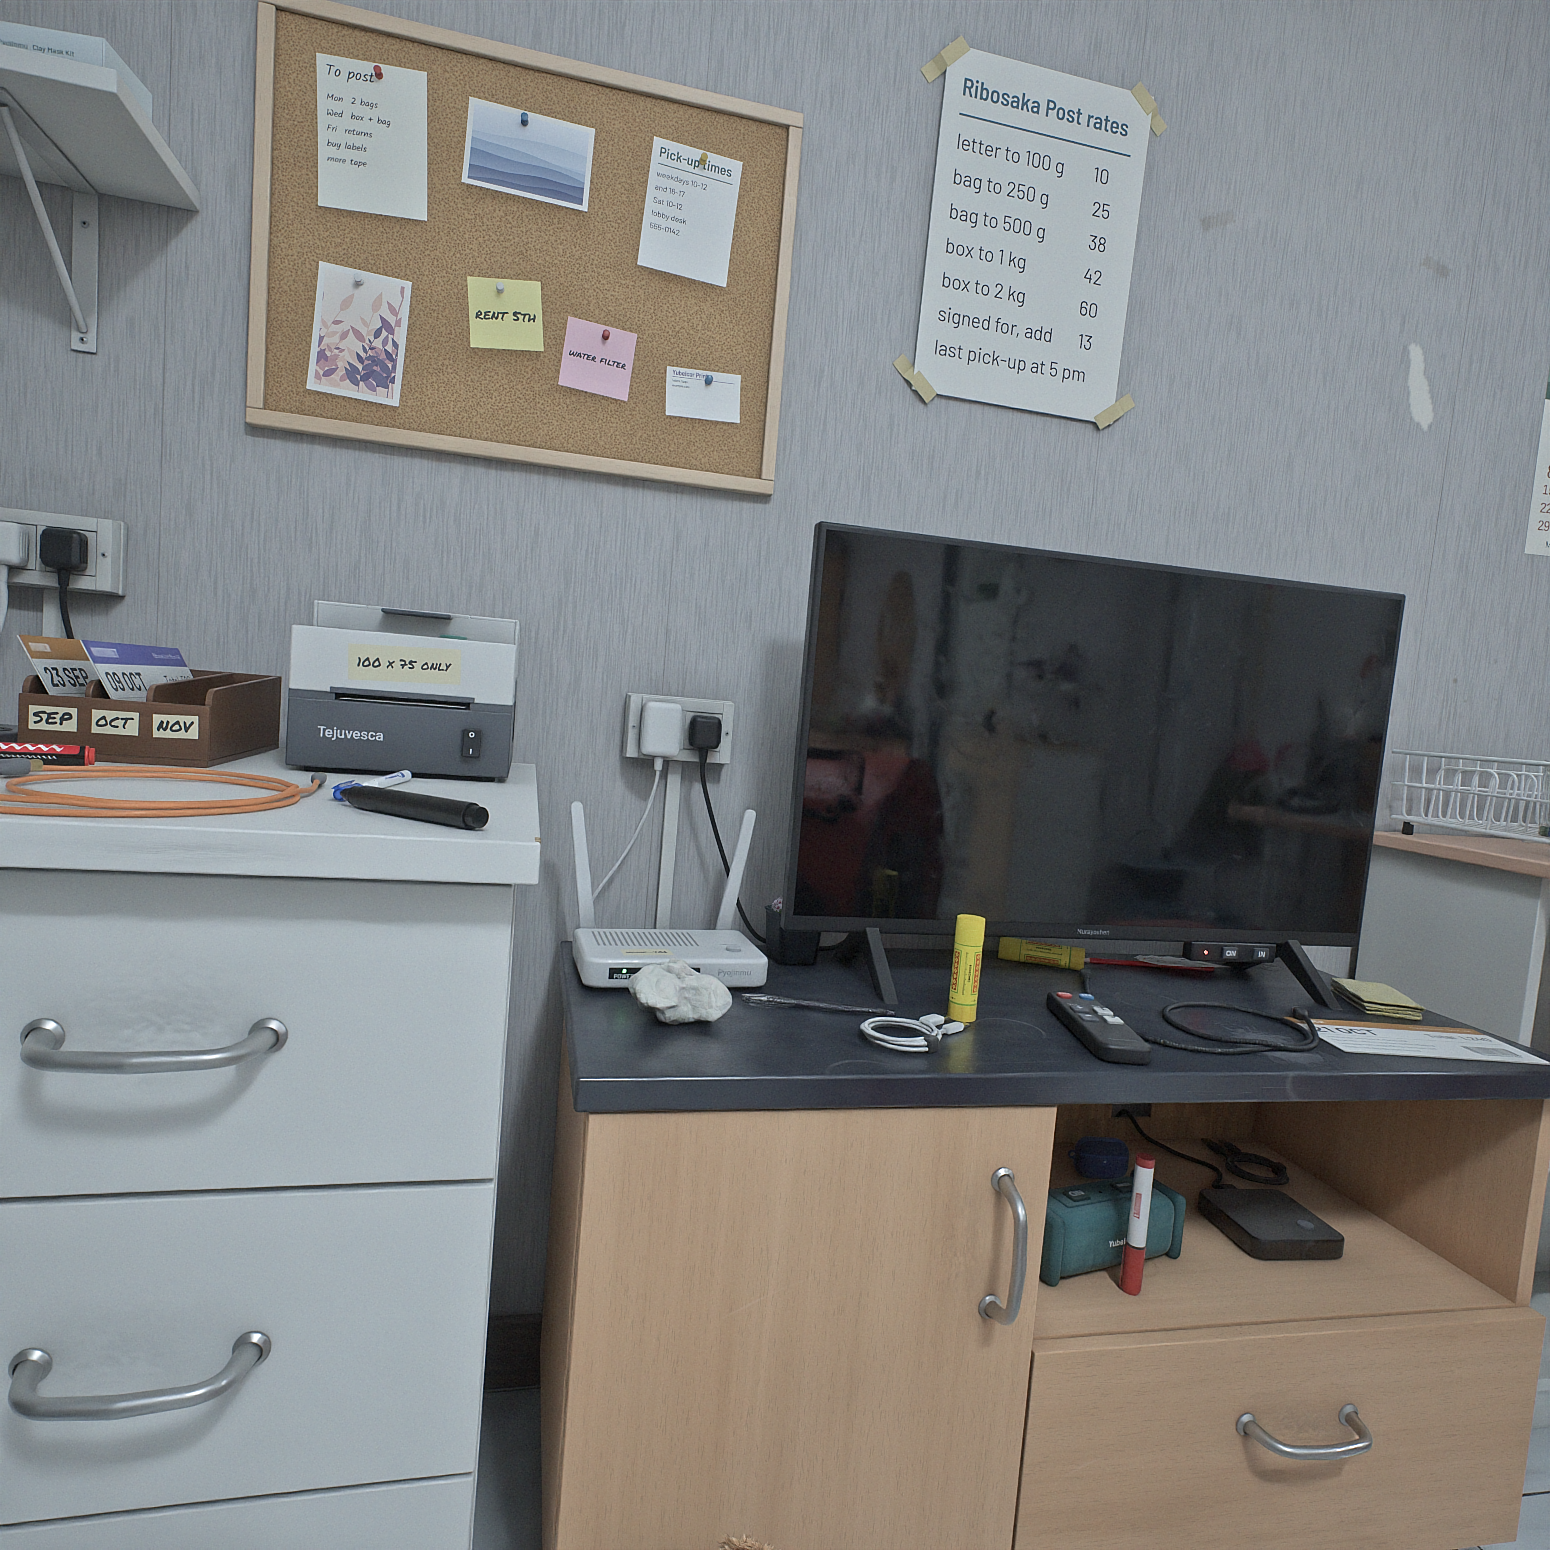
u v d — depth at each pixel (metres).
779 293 1.134
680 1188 0.776
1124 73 1.220
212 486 1.036
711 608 1.168
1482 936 1.228
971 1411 0.856
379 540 1.078
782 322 1.138
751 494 1.166
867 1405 0.832
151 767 0.743
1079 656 1.085
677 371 1.121
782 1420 0.816
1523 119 1.355
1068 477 1.255
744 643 1.181
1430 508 1.383
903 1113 0.814
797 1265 0.806
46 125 0.868
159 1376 0.579
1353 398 1.338
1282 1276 1.021
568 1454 0.776
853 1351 0.825
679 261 1.102
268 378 1.029
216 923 0.562
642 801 1.171
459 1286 0.614
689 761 1.179
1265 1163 1.268
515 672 0.908
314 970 0.577
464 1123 0.605
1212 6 1.238
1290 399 1.317
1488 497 1.403
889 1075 0.802
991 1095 0.823
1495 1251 1.034
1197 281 1.270
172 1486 0.587
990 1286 0.849
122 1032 0.557
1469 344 1.371
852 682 1.029
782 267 1.132
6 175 0.971
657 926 1.179
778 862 1.217
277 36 1.002
